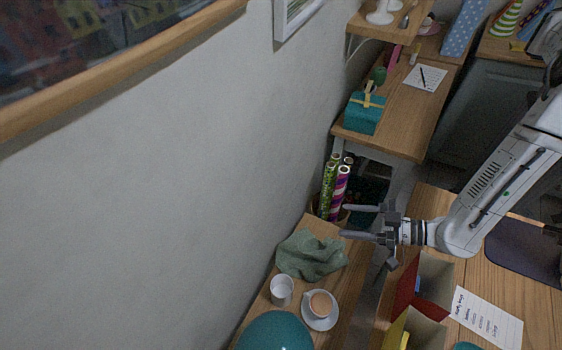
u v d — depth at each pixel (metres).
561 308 0.848
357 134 1.262
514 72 1.567
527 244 0.954
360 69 1.473
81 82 0.290
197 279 0.703
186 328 0.755
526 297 0.858
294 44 0.706
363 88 1.406
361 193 1.928
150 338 0.621
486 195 0.646
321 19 0.800
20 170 0.299
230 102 0.549
